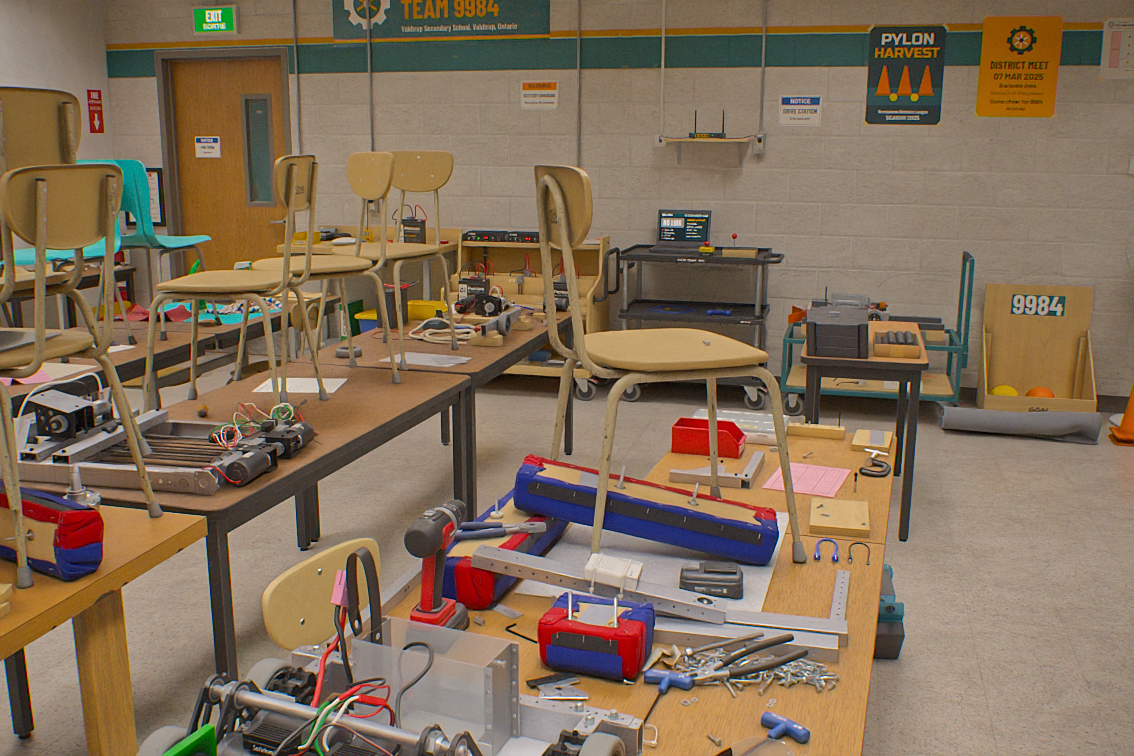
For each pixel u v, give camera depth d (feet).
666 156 22.359
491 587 6.436
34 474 8.826
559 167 6.745
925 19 20.528
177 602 12.354
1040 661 10.989
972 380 21.724
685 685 5.545
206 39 24.468
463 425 12.904
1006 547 14.096
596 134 22.643
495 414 20.867
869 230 21.626
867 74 21.011
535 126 22.934
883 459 9.605
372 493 16.206
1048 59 20.111
